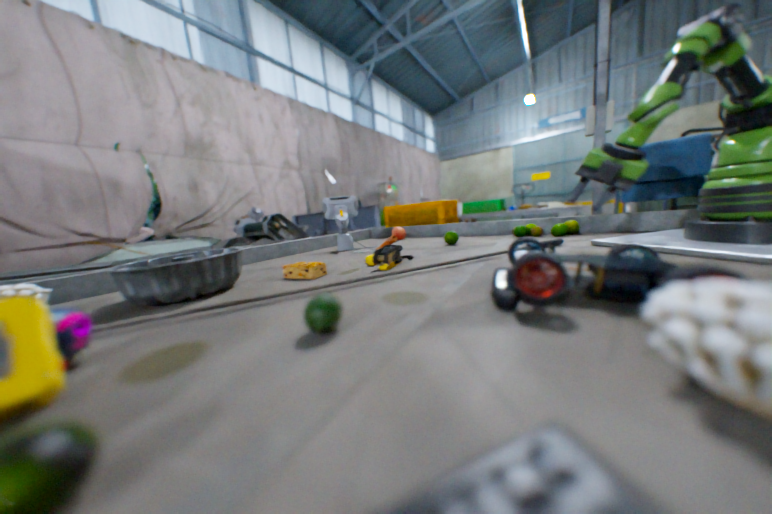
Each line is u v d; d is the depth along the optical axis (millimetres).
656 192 889
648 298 308
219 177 2995
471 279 507
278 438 173
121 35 2360
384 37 4907
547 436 136
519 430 162
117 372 282
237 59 3333
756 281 360
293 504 132
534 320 308
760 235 500
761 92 484
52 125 1999
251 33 3486
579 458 123
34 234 1939
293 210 3856
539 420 168
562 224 945
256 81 3564
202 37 2999
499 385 204
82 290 681
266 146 3512
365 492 134
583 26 6154
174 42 2790
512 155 7451
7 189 1828
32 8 1942
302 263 699
